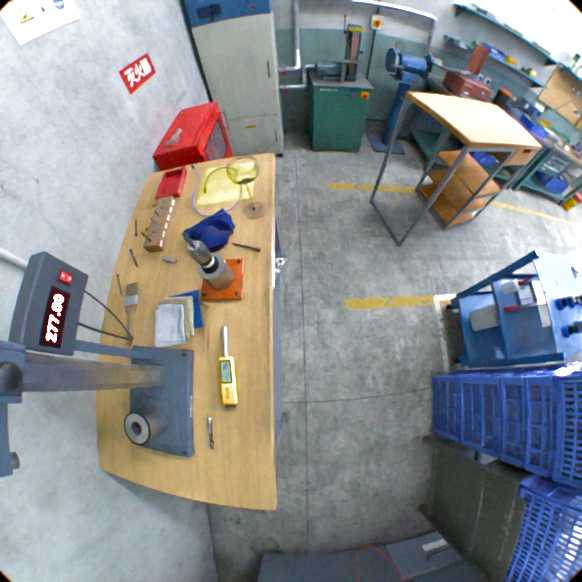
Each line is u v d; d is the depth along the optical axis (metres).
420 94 0.786
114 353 0.358
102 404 0.482
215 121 0.965
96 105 0.411
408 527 0.861
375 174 1.834
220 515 0.976
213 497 0.399
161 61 0.648
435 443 0.957
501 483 0.424
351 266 1.524
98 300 0.506
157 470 0.421
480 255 1.509
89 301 0.521
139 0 0.316
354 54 1.080
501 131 0.704
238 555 0.846
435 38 0.908
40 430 0.269
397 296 1.434
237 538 0.906
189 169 0.775
